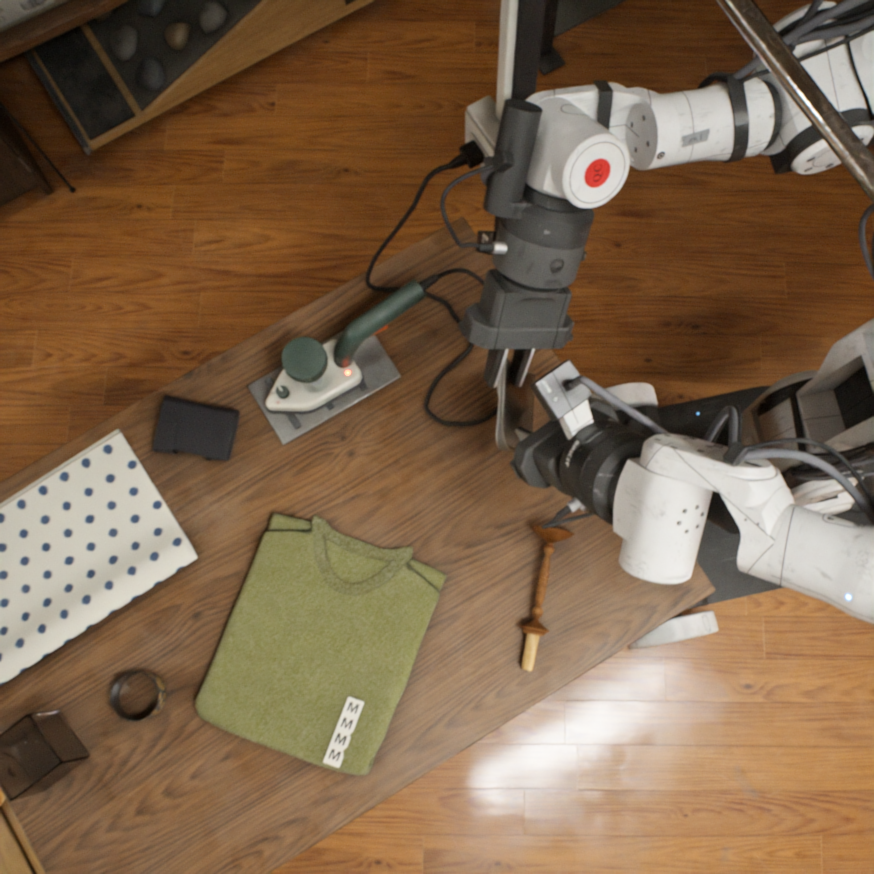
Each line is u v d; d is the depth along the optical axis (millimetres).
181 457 1085
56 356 1946
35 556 1062
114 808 1014
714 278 1982
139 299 1969
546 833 1777
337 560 1058
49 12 1641
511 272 770
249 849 1007
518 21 738
